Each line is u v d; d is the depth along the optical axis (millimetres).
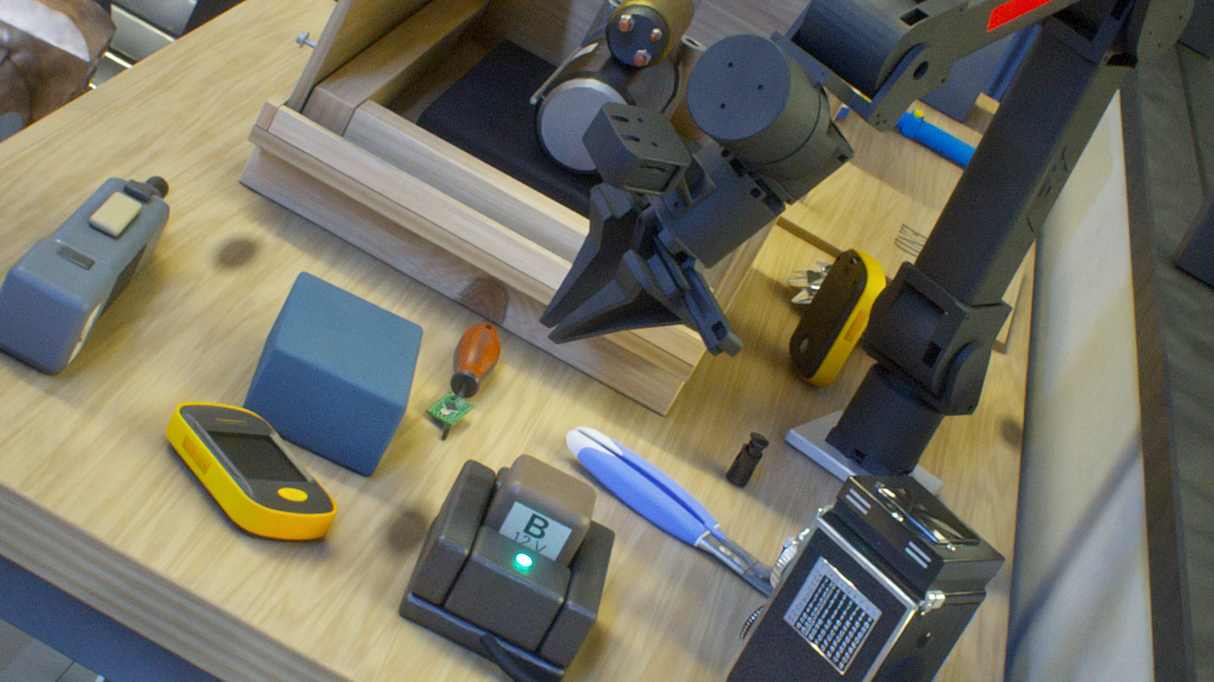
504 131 1845
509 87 1942
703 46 1983
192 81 1893
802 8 2065
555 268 1704
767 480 1751
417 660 1319
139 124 1771
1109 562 1638
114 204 1498
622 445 1686
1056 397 2168
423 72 1951
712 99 1461
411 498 1475
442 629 1349
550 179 1801
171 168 1730
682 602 1525
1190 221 2166
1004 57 4195
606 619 1459
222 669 1282
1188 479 1537
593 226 1558
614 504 1600
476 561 1335
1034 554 1895
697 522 1603
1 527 1281
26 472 1294
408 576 1393
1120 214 2355
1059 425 2083
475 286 1757
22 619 1329
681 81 1967
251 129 1865
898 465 1824
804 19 1519
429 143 1725
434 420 1582
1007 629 1841
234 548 1329
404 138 1719
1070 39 1691
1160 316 1847
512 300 1755
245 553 1330
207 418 1385
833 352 1930
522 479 1374
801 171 1499
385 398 1452
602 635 1440
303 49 2076
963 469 1954
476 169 1725
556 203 1741
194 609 1276
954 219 1756
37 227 1550
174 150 1760
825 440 1836
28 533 1280
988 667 1652
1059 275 2527
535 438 1630
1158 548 1472
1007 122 1728
